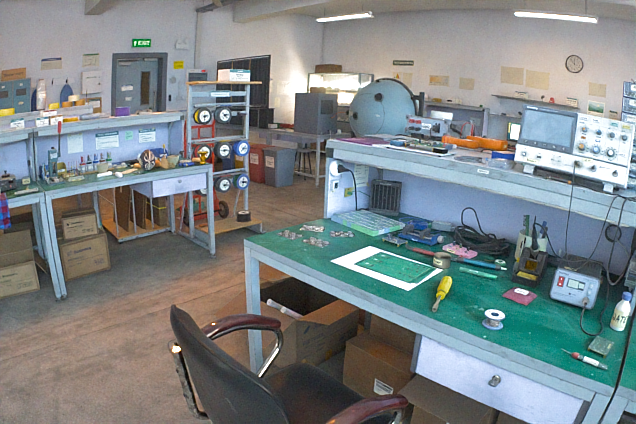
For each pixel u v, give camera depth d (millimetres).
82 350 1953
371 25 8021
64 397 1569
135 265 3107
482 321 1011
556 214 1458
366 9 7568
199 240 3658
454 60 7014
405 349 1763
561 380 805
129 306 2487
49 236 2274
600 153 1041
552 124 1143
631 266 1018
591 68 5375
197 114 3331
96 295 2567
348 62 8645
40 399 1507
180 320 896
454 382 1019
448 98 7049
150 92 6583
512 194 1226
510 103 6509
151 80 6525
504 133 6710
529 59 6065
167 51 6398
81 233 2774
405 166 1477
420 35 7341
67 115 2824
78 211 2840
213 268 3173
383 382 1725
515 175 1205
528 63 6097
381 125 5218
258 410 773
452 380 1022
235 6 7018
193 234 3711
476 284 1226
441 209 1812
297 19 8281
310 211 4840
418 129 1960
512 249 1542
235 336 2297
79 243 2739
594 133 1051
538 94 6125
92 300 2494
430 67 7381
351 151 1632
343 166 1797
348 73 8127
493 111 6760
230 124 7188
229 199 5203
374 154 1557
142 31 5918
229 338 2271
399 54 7759
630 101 1052
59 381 1667
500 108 6657
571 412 799
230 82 3374
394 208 1894
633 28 4674
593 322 991
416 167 1447
